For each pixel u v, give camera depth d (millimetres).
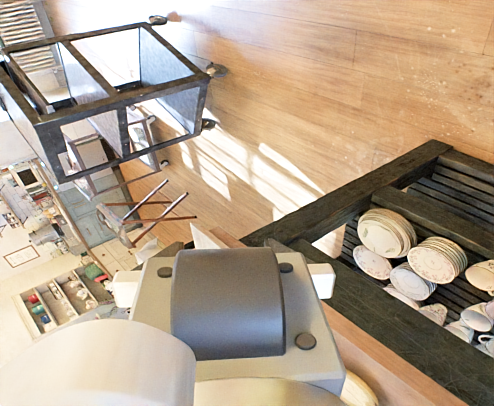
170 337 65
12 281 5712
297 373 104
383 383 728
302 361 108
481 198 1319
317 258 989
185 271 115
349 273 943
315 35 1598
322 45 1601
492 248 974
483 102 1235
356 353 745
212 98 2486
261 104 2136
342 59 1565
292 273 147
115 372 53
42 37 4170
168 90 1992
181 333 105
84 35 2088
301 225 1069
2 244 5406
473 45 1160
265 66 1939
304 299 133
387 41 1371
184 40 2359
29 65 4218
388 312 845
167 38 2496
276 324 108
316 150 2001
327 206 1134
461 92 1272
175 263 118
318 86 1747
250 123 2318
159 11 2389
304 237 1073
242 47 1990
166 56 2234
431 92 1354
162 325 120
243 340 107
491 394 681
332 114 1778
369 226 1187
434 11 1190
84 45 3737
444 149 1384
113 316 5153
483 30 1114
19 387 54
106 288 5085
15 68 1800
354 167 1860
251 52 1959
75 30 3705
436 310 1177
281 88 1941
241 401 92
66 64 2159
